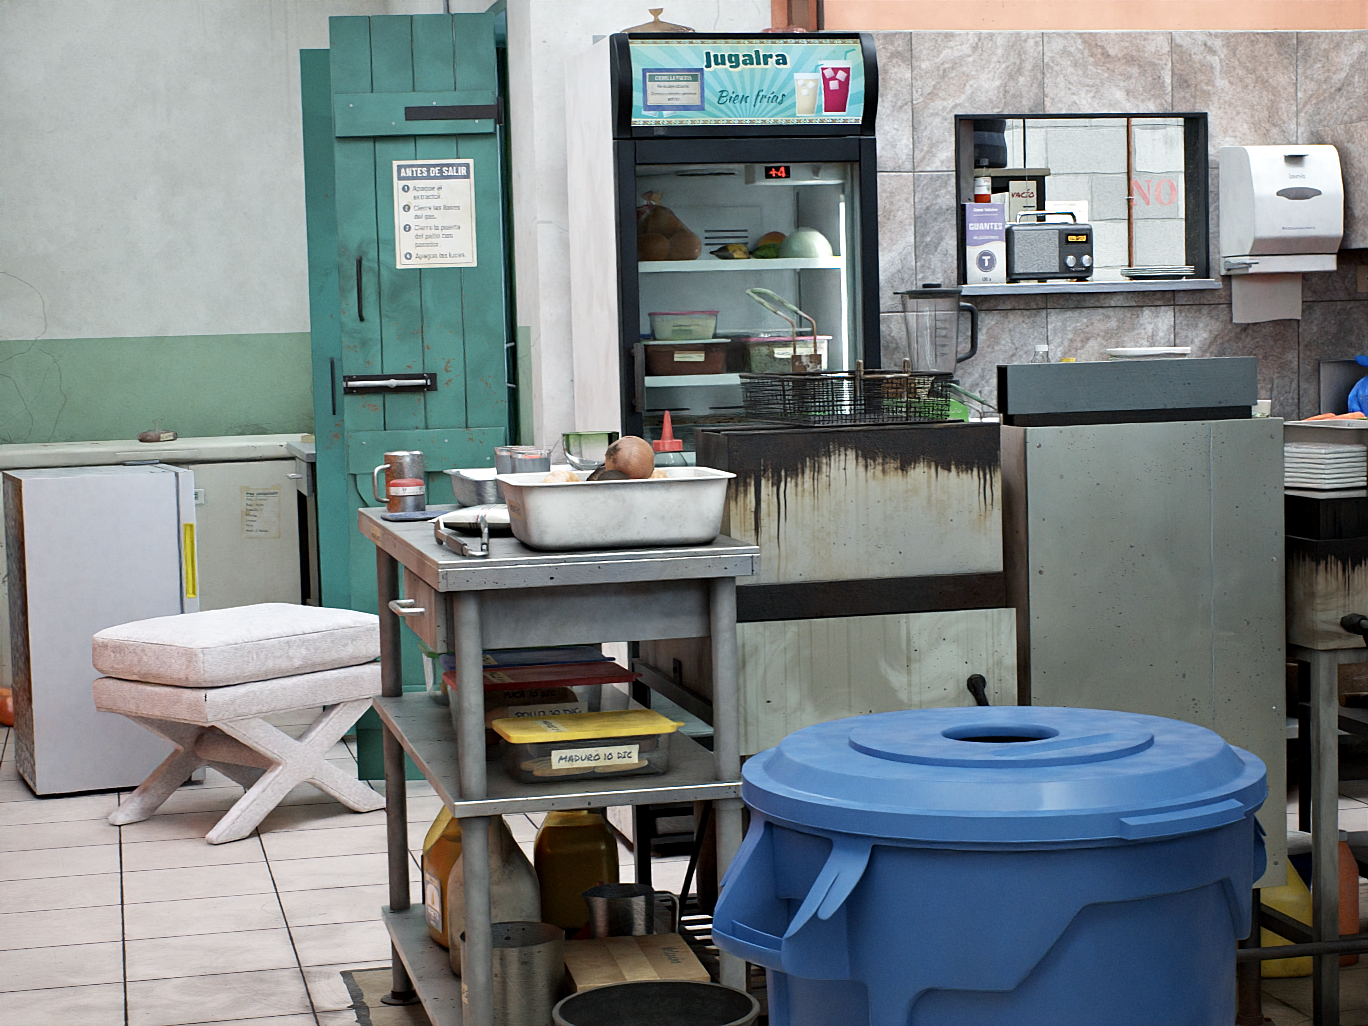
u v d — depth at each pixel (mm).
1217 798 2572
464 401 6514
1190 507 4051
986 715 2900
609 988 3440
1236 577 4079
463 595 3442
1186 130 6599
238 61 8821
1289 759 6648
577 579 3449
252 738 5979
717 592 3527
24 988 4659
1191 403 4135
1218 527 4065
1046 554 4000
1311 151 6359
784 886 2680
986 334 6374
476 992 3488
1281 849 4134
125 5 8719
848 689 3907
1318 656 4064
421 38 6435
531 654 4236
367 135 6431
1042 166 10540
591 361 5854
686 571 3483
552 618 3515
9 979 4727
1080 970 2546
